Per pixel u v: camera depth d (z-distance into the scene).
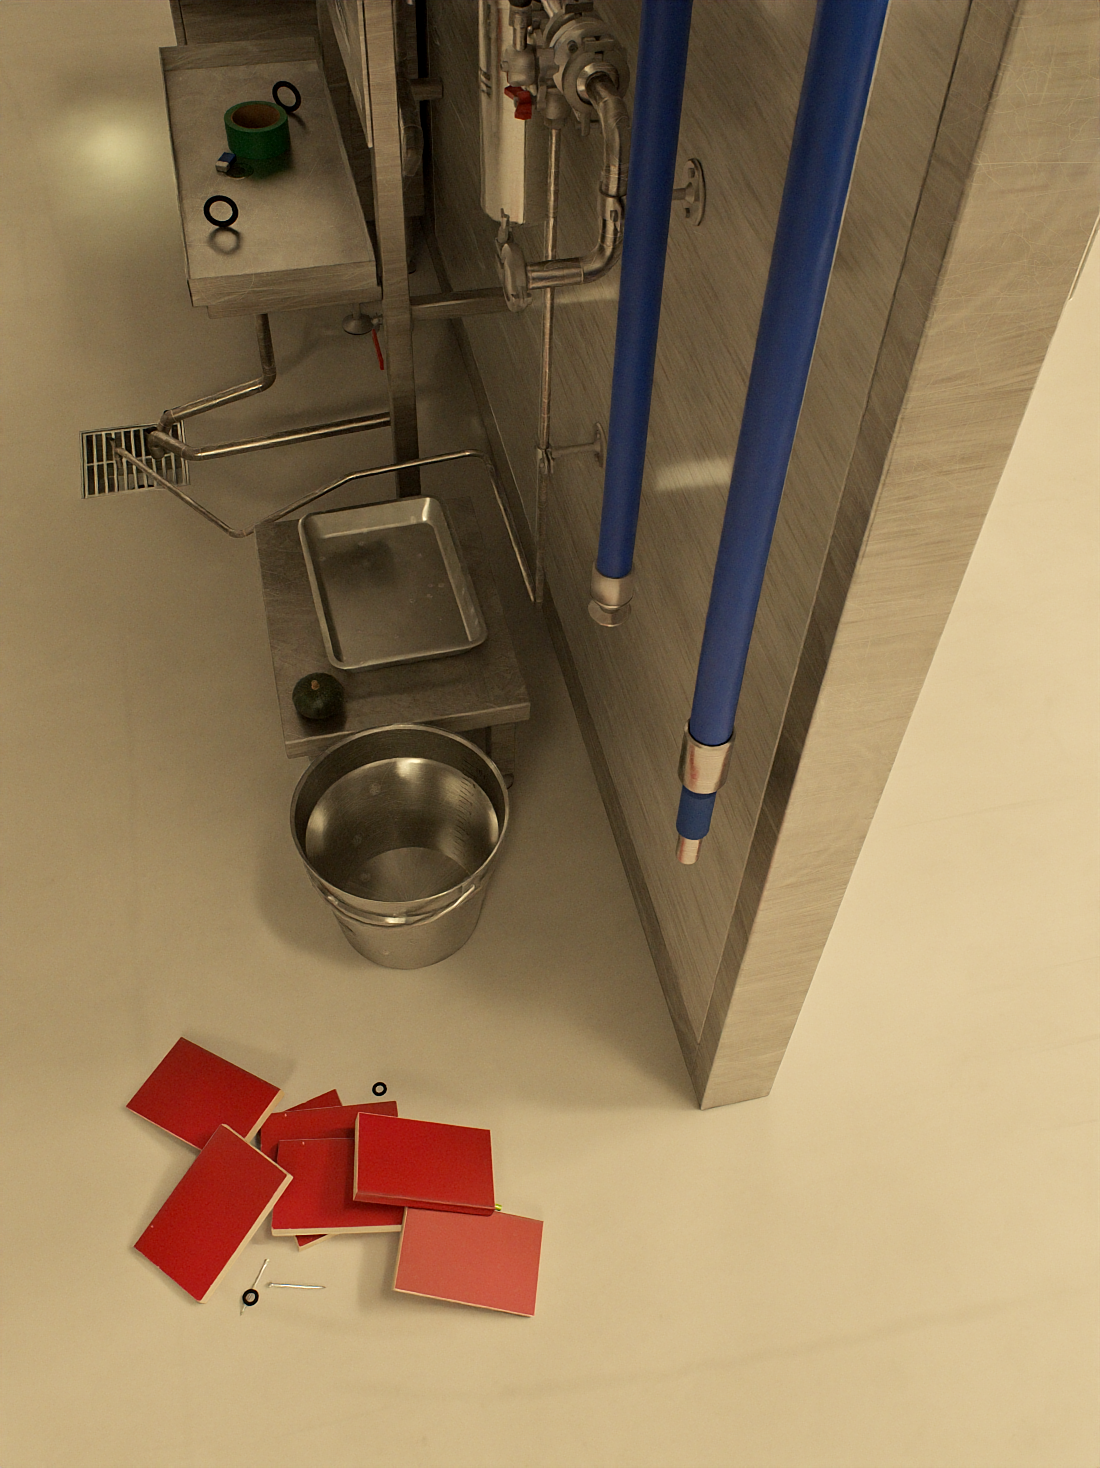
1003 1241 1.764
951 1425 1.626
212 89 2.417
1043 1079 1.906
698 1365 1.658
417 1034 1.915
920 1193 1.799
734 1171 1.809
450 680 2.033
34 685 2.282
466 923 1.931
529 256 2.051
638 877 2.003
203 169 2.252
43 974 1.952
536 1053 1.903
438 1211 1.706
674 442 1.473
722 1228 1.762
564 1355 1.660
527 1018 1.936
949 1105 1.877
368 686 2.020
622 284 1.239
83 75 3.559
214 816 2.131
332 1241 1.734
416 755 1.970
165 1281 1.697
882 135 0.899
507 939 2.014
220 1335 1.660
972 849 2.143
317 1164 1.748
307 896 2.047
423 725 1.935
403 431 2.291
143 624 2.375
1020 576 2.526
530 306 2.103
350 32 1.883
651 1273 1.723
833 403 1.046
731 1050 1.721
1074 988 1.996
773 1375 1.654
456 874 2.078
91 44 3.664
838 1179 1.807
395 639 2.078
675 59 1.072
